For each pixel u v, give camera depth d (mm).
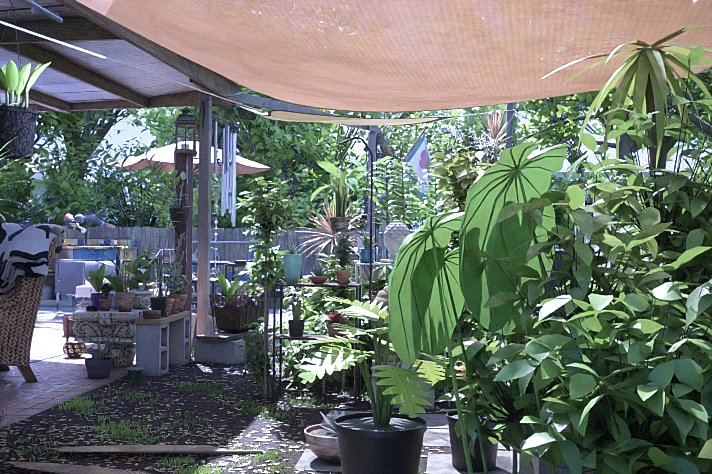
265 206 5622
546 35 3283
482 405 3382
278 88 5604
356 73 4144
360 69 4028
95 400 5585
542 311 2320
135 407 5372
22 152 3805
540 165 3070
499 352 2747
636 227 3387
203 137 7815
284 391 5997
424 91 4564
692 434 1991
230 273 10204
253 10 3283
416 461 3513
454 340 5619
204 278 7812
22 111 3777
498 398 3466
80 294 10486
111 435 4541
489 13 3072
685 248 3018
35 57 6375
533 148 2931
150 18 3807
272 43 3752
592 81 4208
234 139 8326
